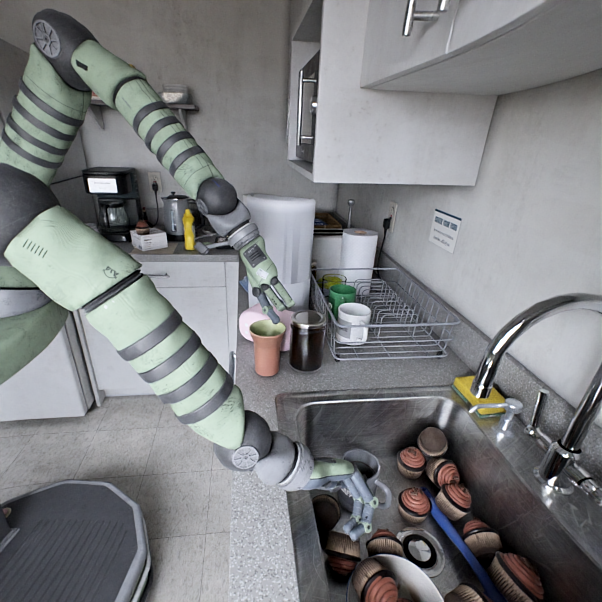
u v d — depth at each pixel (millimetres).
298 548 511
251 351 973
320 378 876
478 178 921
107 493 1288
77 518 1205
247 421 465
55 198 385
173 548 1377
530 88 752
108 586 1038
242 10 1834
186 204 1893
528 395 746
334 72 784
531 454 684
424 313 1080
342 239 1295
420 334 1096
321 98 803
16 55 1499
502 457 679
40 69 672
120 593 1024
